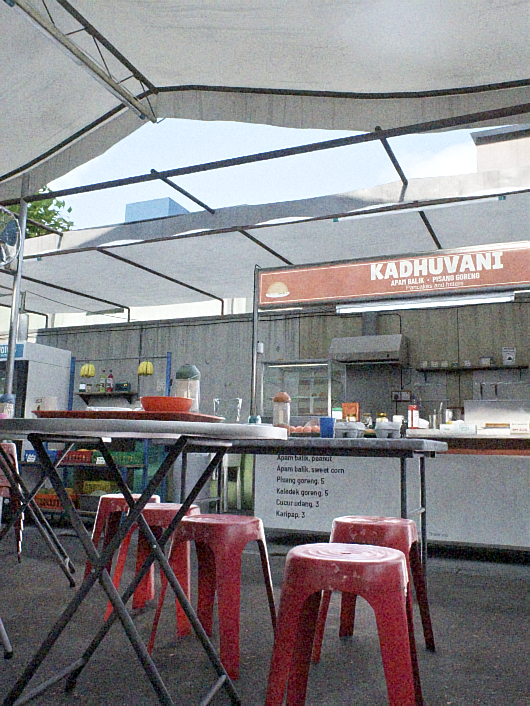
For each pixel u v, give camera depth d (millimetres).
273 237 5272
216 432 1337
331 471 4452
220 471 3171
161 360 8041
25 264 6125
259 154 3565
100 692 1751
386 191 4098
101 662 1995
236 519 2124
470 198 4178
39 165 4373
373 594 1321
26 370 5593
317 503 4458
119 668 1944
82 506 5159
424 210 4622
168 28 3232
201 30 3160
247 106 3751
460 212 4608
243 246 5533
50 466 1495
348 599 2337
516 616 2677
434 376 6634
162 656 2065
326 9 2718
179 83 3898
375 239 5274
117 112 4122
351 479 4386
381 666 2012
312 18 2805
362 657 2097
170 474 7108
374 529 2053
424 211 4644
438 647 2223
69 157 4269
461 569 3761
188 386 1869
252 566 3698
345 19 2752
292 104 3636
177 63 3615
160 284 7011
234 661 1879
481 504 4026
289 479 4568
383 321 6950
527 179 3749
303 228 4970
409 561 2258
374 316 6785
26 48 3430
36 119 3943
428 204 4289
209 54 3393
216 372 7694
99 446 1845
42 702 1675
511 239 5237
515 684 1880
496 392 6325
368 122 3417
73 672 1782
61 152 4306
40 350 5758
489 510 4002
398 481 4256
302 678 1613
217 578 1949
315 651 2050
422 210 4309
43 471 5652
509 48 2805
